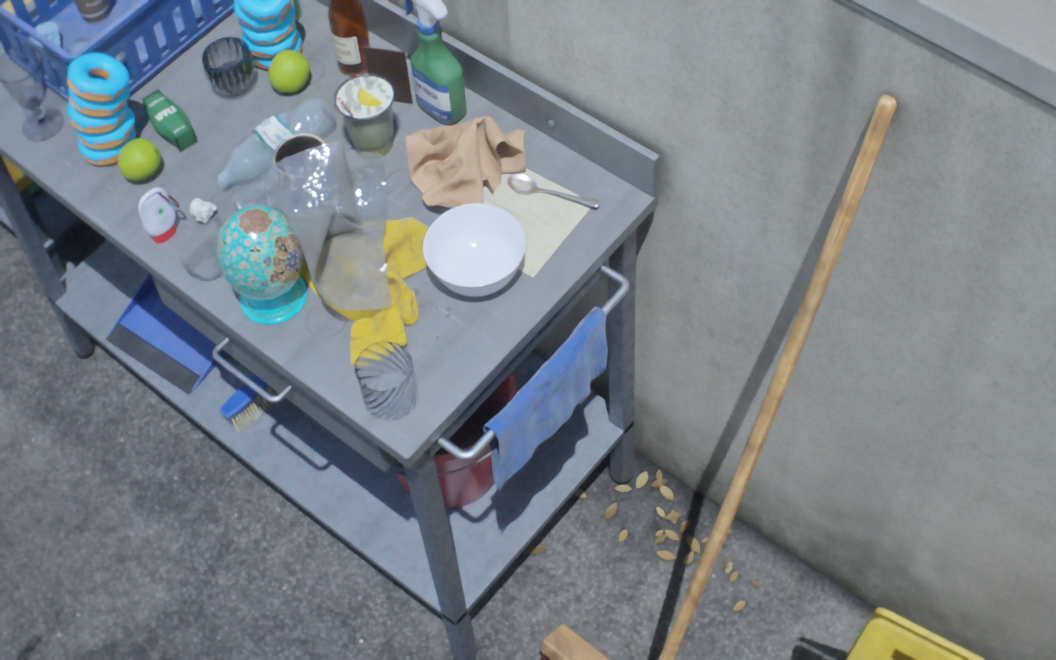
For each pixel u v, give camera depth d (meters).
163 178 2.376
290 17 2.451
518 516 2.736
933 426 2.296
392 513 2.742
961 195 1.904
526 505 2.749
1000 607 2.527
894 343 2.219
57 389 3.167
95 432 3.101
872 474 2.511
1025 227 1.863
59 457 3.063
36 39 2.351
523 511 2.742
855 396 2.385
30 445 3.081
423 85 2.387
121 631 2.823
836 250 1.988
